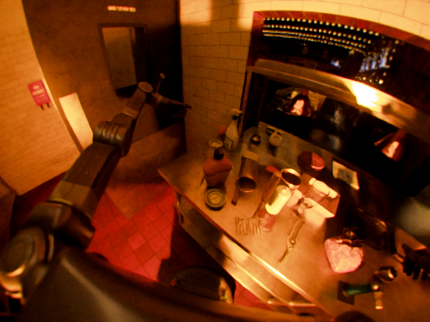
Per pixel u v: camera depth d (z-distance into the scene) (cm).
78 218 17.4
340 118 454.1
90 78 64.7
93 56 60.2
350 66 840.8
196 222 89.3
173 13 81.4
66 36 44.9
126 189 121.9
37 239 11.3
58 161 164.5
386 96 34.8
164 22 80.8
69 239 15.4
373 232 43.3
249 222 53.6
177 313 7.3
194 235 111.9
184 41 93.7
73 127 68.1
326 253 40.5
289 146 98.2
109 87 76.1
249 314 8.2
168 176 71.9
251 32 62.0
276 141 91.4
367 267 33.1
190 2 72.4
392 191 61.4
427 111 115.4
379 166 226.1
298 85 67.3
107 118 83.9
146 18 70.5
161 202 163.2
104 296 7.3
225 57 78.9
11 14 53.3
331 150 265.9
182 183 68.7
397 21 19.7
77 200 18.9
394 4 17.4
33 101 112.2
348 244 36.1
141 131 111.2
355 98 43.2
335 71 1265.7
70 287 7.1
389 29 24.5
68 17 40.8
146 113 107.7
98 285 7.8
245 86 80.1
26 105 107.4
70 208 16.5
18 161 119.1
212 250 102.5
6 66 74.0
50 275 7.3
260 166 80.1
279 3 44.7
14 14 55.5
